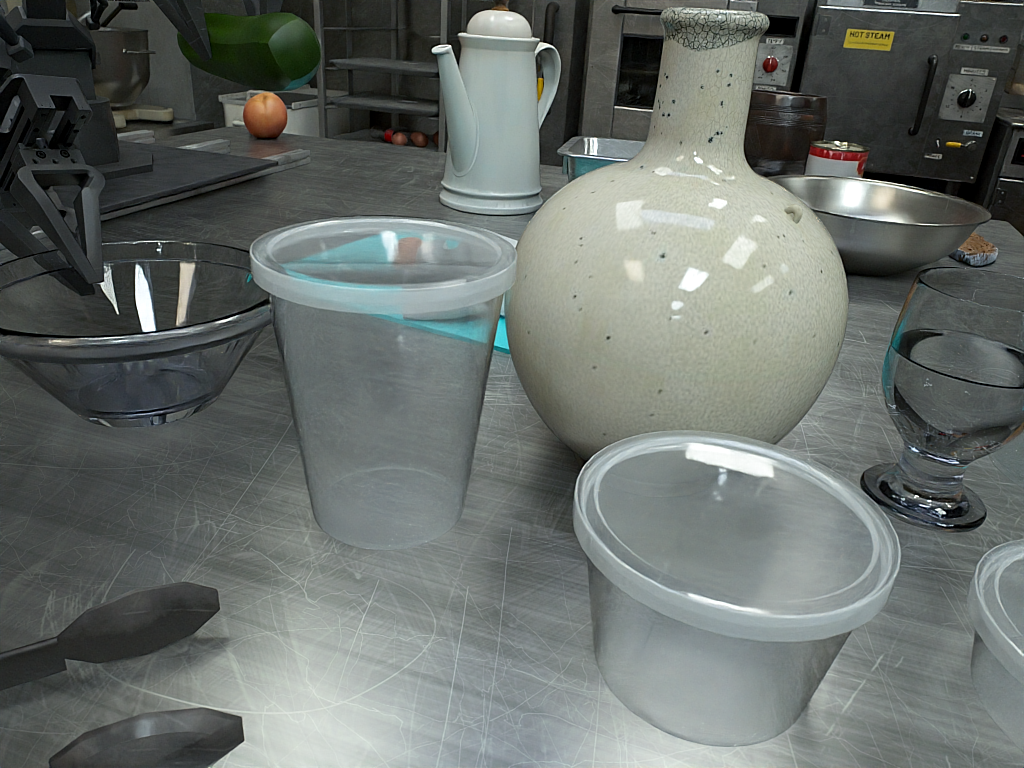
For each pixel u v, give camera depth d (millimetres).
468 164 1001
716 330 348
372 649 325
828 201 993
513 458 470
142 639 311
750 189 377
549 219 396
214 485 425
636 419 374
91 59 967
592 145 1018
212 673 308
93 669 306
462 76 982
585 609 354
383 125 3731
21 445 449
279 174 1165
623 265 356
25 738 276
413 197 1083
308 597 350
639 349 355
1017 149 2287
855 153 995
